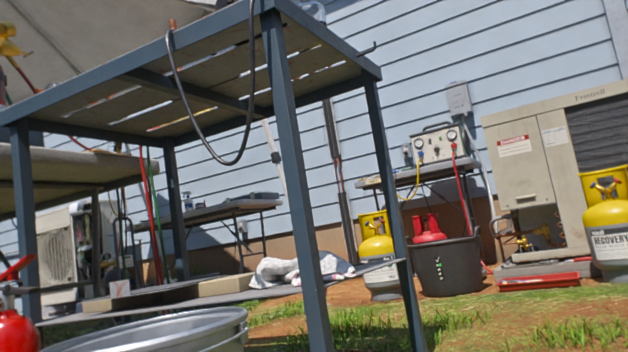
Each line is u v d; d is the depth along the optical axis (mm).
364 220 2625
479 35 3629
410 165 3831
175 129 1596
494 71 3556
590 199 2096
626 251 1885
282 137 831
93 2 3419
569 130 2315
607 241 1925
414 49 3857
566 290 1949
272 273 995
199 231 4864
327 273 897
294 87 1366
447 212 3688
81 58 4164
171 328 801
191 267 4907
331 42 1037
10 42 1455
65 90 1097
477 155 3493
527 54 3459
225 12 885
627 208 1908
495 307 1815
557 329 1359
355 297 2746
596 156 2257
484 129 2485
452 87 3591
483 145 3565
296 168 814
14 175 1199
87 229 4850
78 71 4330
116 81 1135
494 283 2419
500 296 2038
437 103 3747
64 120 1345
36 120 1298
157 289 994
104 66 1038
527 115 2388
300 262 801
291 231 4356
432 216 3337
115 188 1783
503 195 2426
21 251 1169
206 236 4811
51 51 4110
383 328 1735
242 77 1228
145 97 1265
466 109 3534
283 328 2097
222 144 4773
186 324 802
